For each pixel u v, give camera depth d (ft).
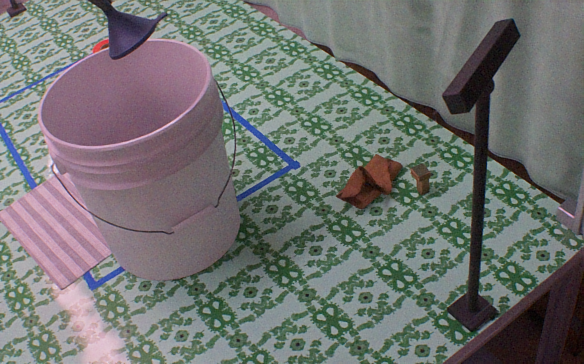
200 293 4.190
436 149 4.789
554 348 4.798
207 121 3.767
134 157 3.550
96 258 4.519
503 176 4.503
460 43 4.390
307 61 5.798
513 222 4.208
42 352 4.025
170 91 4.400
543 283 3.874
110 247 4.308
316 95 5.439
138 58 4.251
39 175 5.259
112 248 4.273
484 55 2.610
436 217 4.341
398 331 3.781
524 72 4.078
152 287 4.279
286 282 4.154
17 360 4.004
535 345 6.463
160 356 3.895
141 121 4.553
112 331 4.072
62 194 5.040
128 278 4.362
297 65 5.778
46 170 5.290
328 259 4.233
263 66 5.844
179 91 4.374
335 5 5.362
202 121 3.694
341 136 5.040
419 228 4.298
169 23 6.640
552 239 4.060
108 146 3.471
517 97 4.234
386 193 4.495
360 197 4.455
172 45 4.129
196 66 4.092
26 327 4.182
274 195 4.707
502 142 4.547
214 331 3.970
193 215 3.971
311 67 5.726
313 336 3.846
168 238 4.025
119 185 3.670
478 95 2.545
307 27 5.929
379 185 4.537
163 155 3.611
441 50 4.628
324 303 3.999
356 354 3.717
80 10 7.181
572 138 3.929
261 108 5.426
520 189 4.396
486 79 2.591
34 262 4.586
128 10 6.985
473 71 2.545
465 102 2.483
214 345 3.899
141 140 3.479
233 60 5.982
